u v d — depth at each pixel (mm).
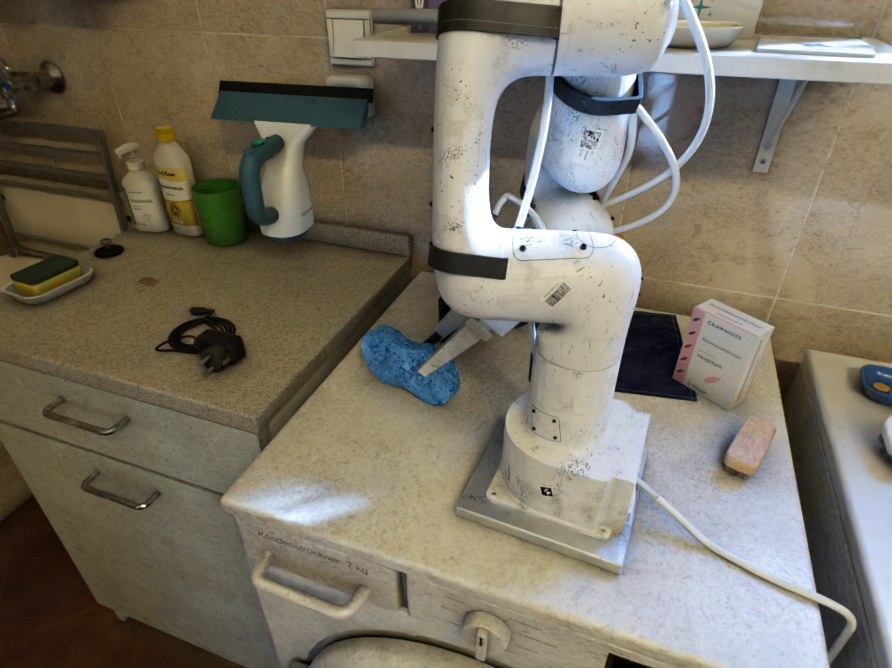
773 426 674
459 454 678
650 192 886
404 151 995
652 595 528
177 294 971
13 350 836
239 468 793
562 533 566
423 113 947
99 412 848
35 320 903
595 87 510
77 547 1173
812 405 778
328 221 1131
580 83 511
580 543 557
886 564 548
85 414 866
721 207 861
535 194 660
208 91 1071
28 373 862
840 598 581
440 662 625
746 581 539
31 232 1429
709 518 599
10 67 1212
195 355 822
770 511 606
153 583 1130
